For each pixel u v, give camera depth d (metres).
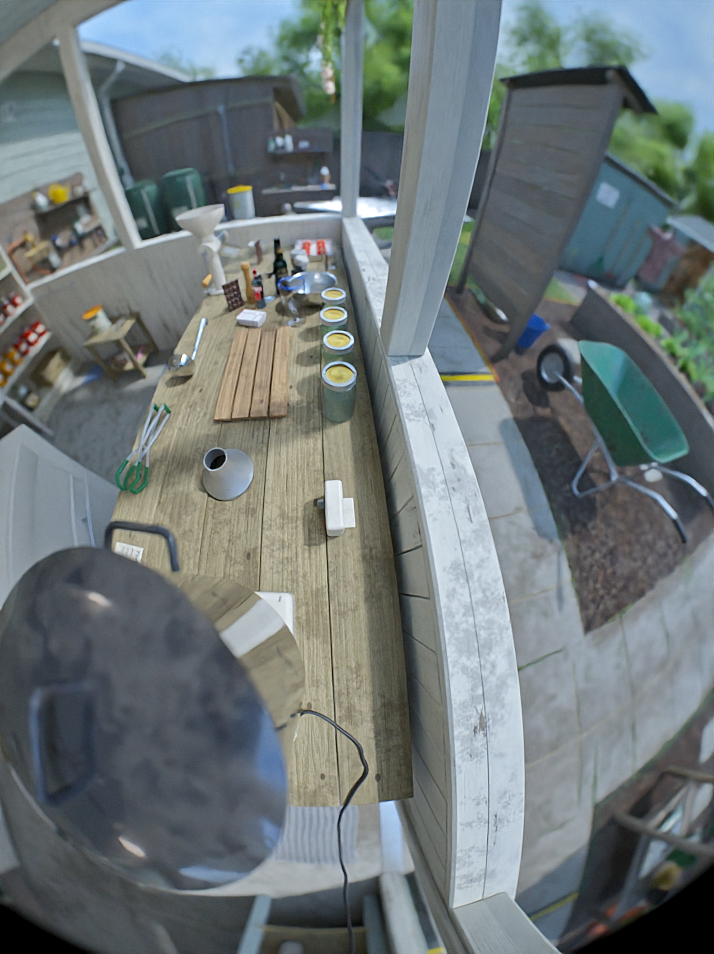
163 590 0.141
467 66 0.141
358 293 0.891
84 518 0.733
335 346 0.592
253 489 0.517
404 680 0.299
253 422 0.618
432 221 0.320
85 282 1.344
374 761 0.209
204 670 0.108
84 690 0.074
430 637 0.281
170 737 0.072
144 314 1.666
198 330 0.823
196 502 0.495
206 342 0.811
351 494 0.511
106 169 0.831
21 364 1.275
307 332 0.825
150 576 0.146
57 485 0.683
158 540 0.440
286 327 0.812
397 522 0.491
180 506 0.487
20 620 0.092
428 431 0.436
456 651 0.234
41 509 0.550
